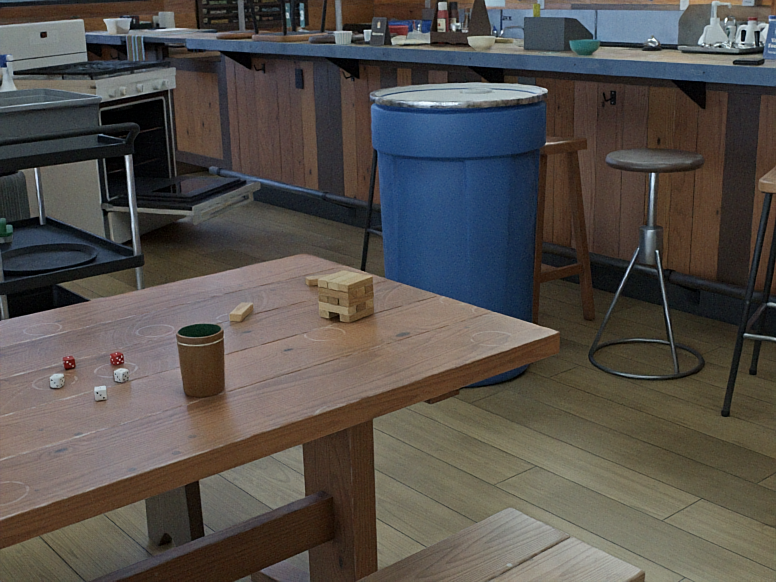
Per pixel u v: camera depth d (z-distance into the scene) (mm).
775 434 3190
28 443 1482
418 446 3184
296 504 2100
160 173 6189
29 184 5722
